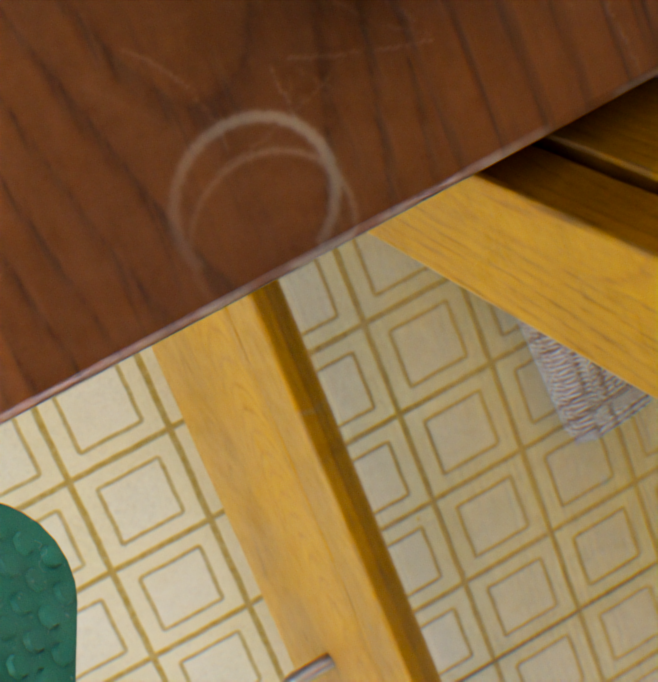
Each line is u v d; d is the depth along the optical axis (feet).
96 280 1.167
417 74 1.204
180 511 3.988
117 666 4.026
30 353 1.165
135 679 4.047
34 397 1.173
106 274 1.169
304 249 1.206
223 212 1.184
